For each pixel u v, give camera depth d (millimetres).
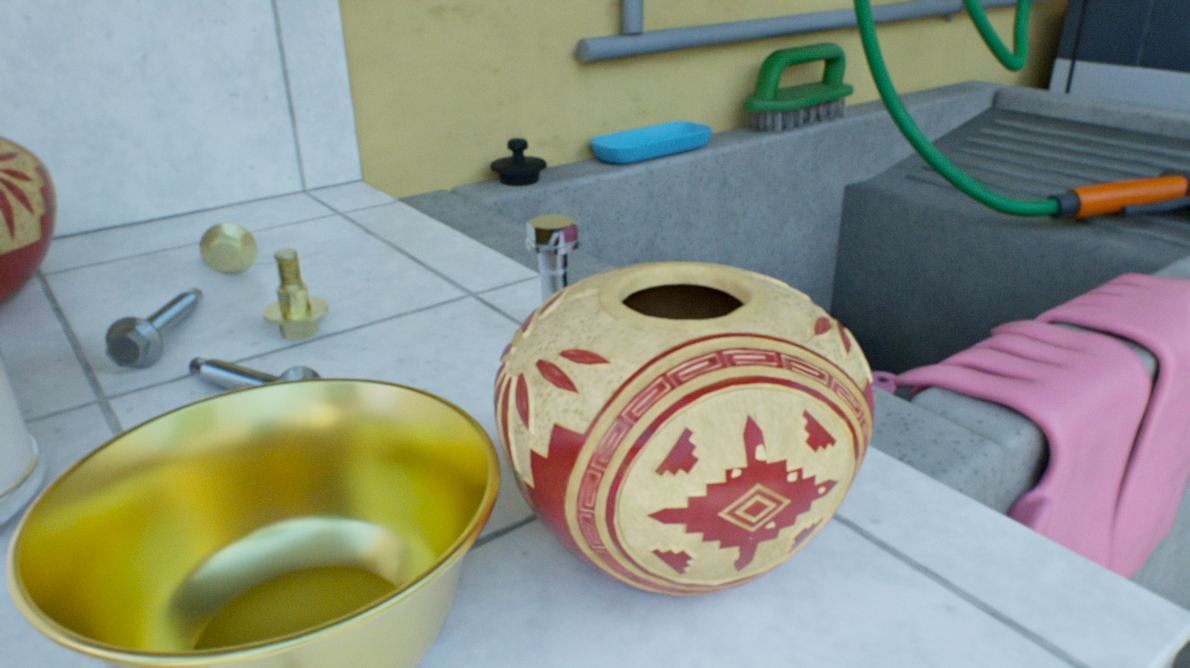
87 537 255
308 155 708
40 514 242
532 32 806
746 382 234
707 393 231
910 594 290
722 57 958
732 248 976
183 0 617
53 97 590
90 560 253
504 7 780
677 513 231
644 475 230
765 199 982
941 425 421
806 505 240
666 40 870
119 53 605
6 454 316
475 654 269
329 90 701
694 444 227
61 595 230
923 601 287
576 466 237
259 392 302
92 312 506
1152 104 1192
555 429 240
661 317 331
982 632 275
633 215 870
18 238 481
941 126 1142
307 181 715
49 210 501
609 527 241
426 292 525
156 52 618
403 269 560
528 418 247
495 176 835
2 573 305
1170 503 554
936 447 404
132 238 621
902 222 1009
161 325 457
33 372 440
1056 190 979
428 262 570
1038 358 464
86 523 256
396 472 304
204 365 421
